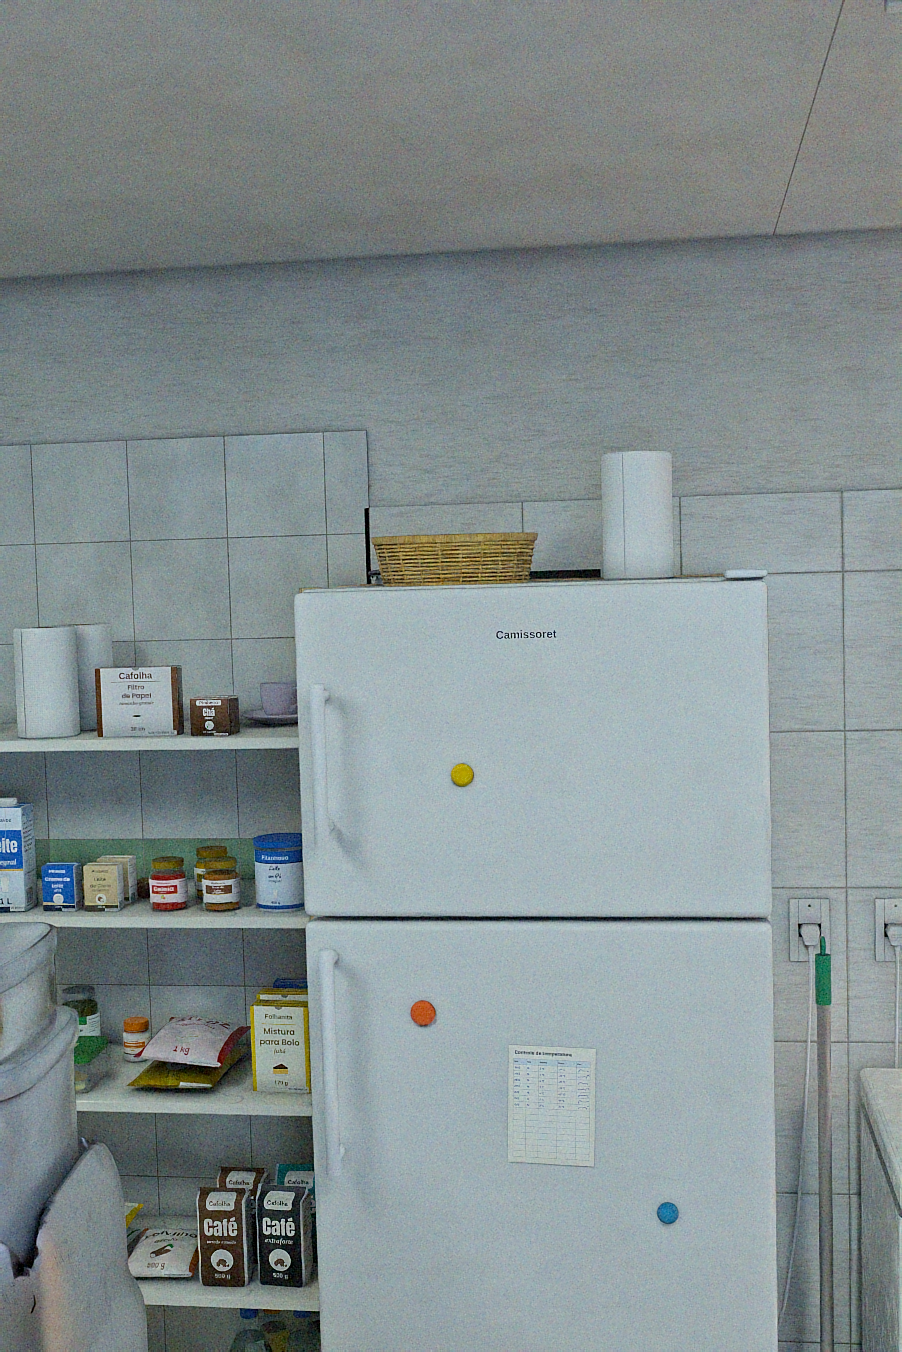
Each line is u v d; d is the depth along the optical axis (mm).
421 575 2495
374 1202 2385
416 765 2328
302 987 3001
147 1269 2907
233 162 2292
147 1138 3199
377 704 2330
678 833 2282
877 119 2160
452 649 2308
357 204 2576
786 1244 3032
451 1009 2347
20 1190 1696
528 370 2991
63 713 2837
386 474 3042
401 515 3036
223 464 3077
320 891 2362
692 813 2277
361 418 3041
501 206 2620
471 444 3016
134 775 3148
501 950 2330
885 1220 2547
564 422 2988
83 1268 1727
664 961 2298
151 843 3153
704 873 2281
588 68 1906
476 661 2305
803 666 2951
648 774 2282
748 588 2243
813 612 2941
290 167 2330
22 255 2896
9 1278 1647
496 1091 2346
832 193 2590
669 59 1880
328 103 2018
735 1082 2296
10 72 1855
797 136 2235
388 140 2199
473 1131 2356
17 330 3125
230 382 3072
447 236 2843
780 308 2918
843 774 2955
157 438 3100
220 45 1784
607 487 2466
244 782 3117
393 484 3042
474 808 2321
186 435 3092
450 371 3011
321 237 2821
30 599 3152
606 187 2508
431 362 3015
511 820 2314
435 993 2349
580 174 2421
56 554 3138
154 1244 2977
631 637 2271
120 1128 3206
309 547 3065
